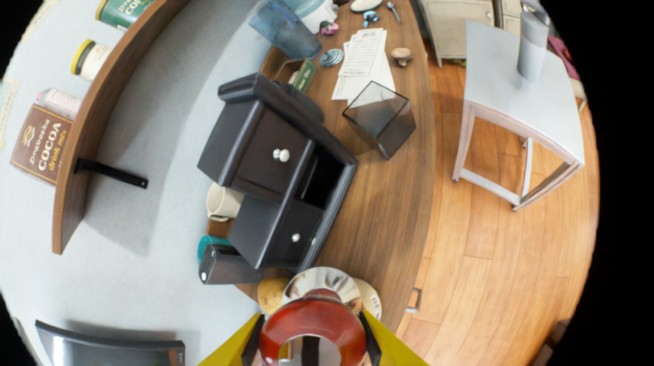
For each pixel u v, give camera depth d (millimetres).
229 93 215
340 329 54
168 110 399
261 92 181
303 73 446
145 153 372
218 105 502
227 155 197
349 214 324
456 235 769
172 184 434
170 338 410
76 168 148
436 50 822
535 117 173
